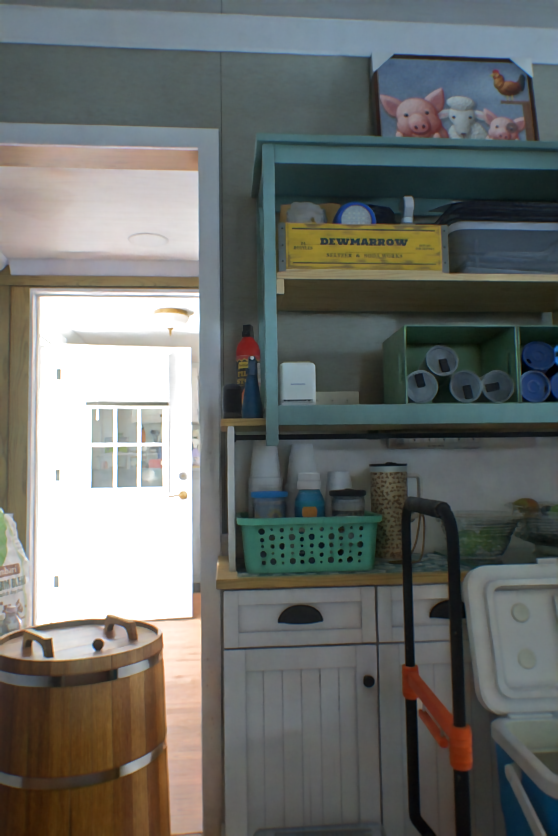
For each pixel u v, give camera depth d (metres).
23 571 2.591
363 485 1.836
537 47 2.039
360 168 1.751
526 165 1.663
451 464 1.862
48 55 1.938
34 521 3.105
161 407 4.634
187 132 1.938
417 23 1.974
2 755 1.517
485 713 1.489
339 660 1.464
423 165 1.640
